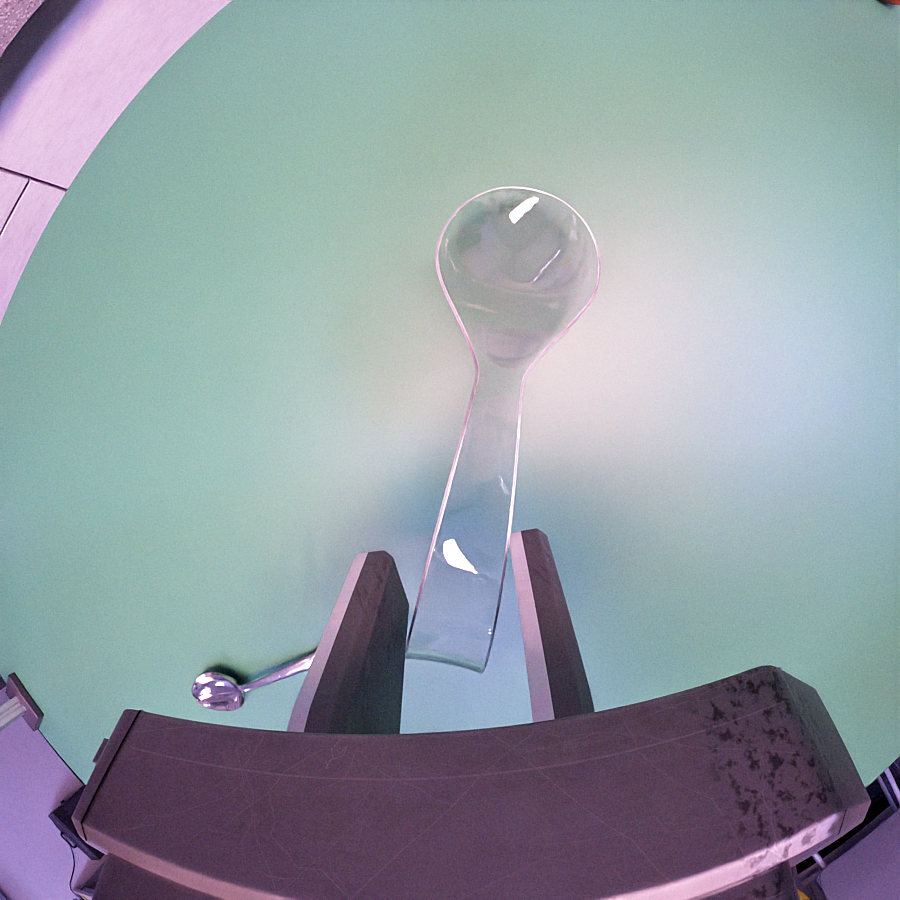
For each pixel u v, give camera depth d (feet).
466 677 0.662
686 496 0.577
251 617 0.706
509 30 0.508
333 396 0.630
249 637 0.714
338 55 0.552
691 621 0.598
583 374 0.577
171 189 0.625
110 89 0.925
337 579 0.669
